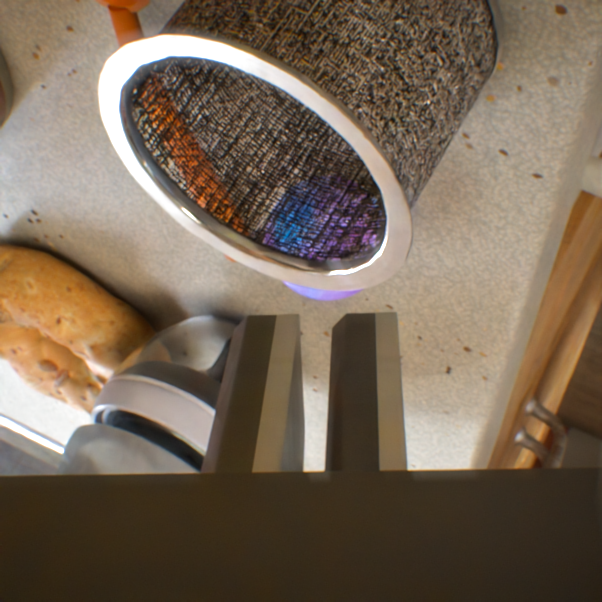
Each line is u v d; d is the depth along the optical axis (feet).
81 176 1.496
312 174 1.078
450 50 0.924
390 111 0.878
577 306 3.935
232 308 1.575
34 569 0.351
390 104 0.879
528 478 0.377
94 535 0.363
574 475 0.377
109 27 1.235
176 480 0.384
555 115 1.034
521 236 1.181
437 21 0.915
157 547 0.357
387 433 0.475
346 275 0.987
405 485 0.376
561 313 3.363
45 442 2.328
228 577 0.345
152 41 0.869
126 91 0.940
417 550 0.351
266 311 1.539
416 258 1.293
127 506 0.374
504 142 1.090
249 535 0.360
